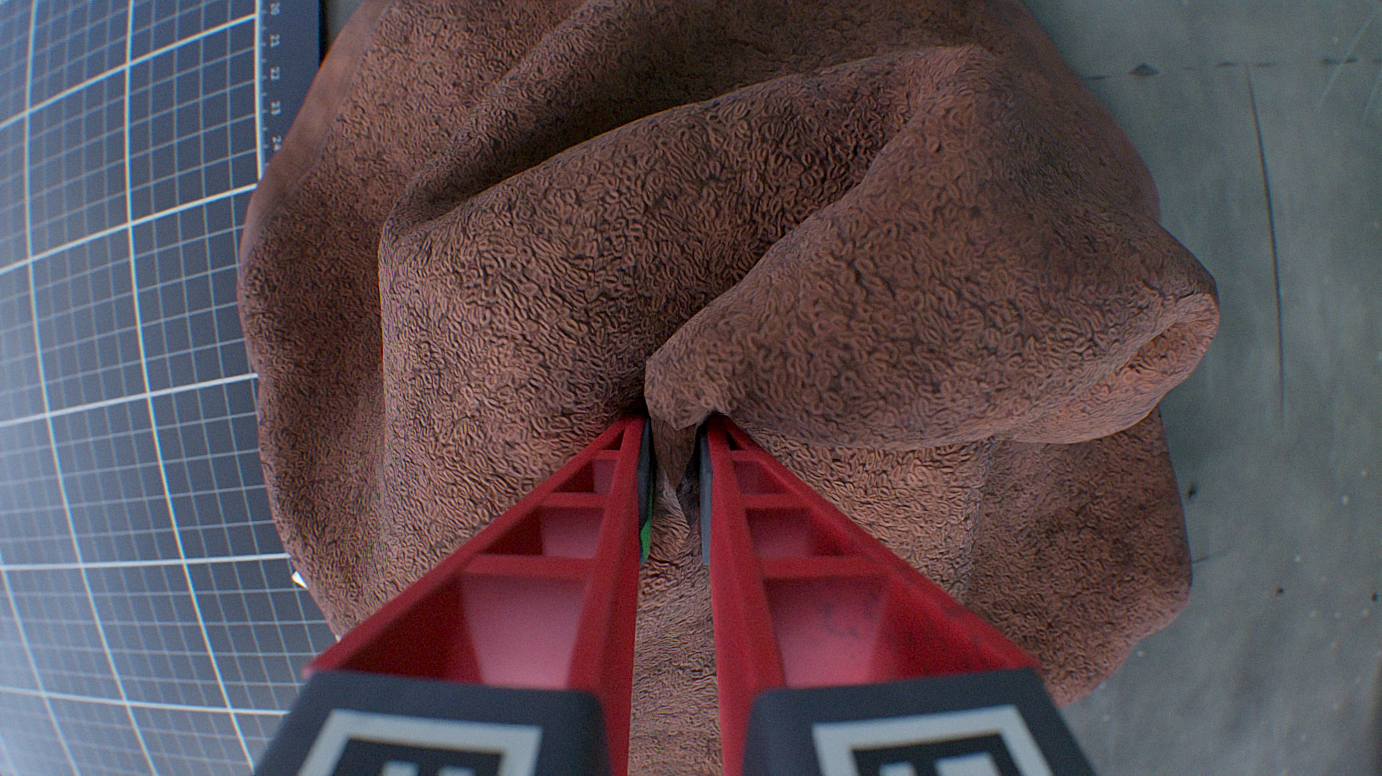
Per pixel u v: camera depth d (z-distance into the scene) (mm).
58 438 141
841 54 127
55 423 140
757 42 123
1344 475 159
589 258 87
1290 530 160
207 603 148
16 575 145
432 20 123
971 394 77
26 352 137
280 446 121
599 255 88
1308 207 149
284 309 125
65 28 127
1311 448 157
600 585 52
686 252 92
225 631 149
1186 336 88
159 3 128
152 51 130
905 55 93
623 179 87
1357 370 155
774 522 70
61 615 147
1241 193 147
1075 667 138
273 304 124
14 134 130
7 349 137
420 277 91
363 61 126
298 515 117
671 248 91
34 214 133
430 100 131
